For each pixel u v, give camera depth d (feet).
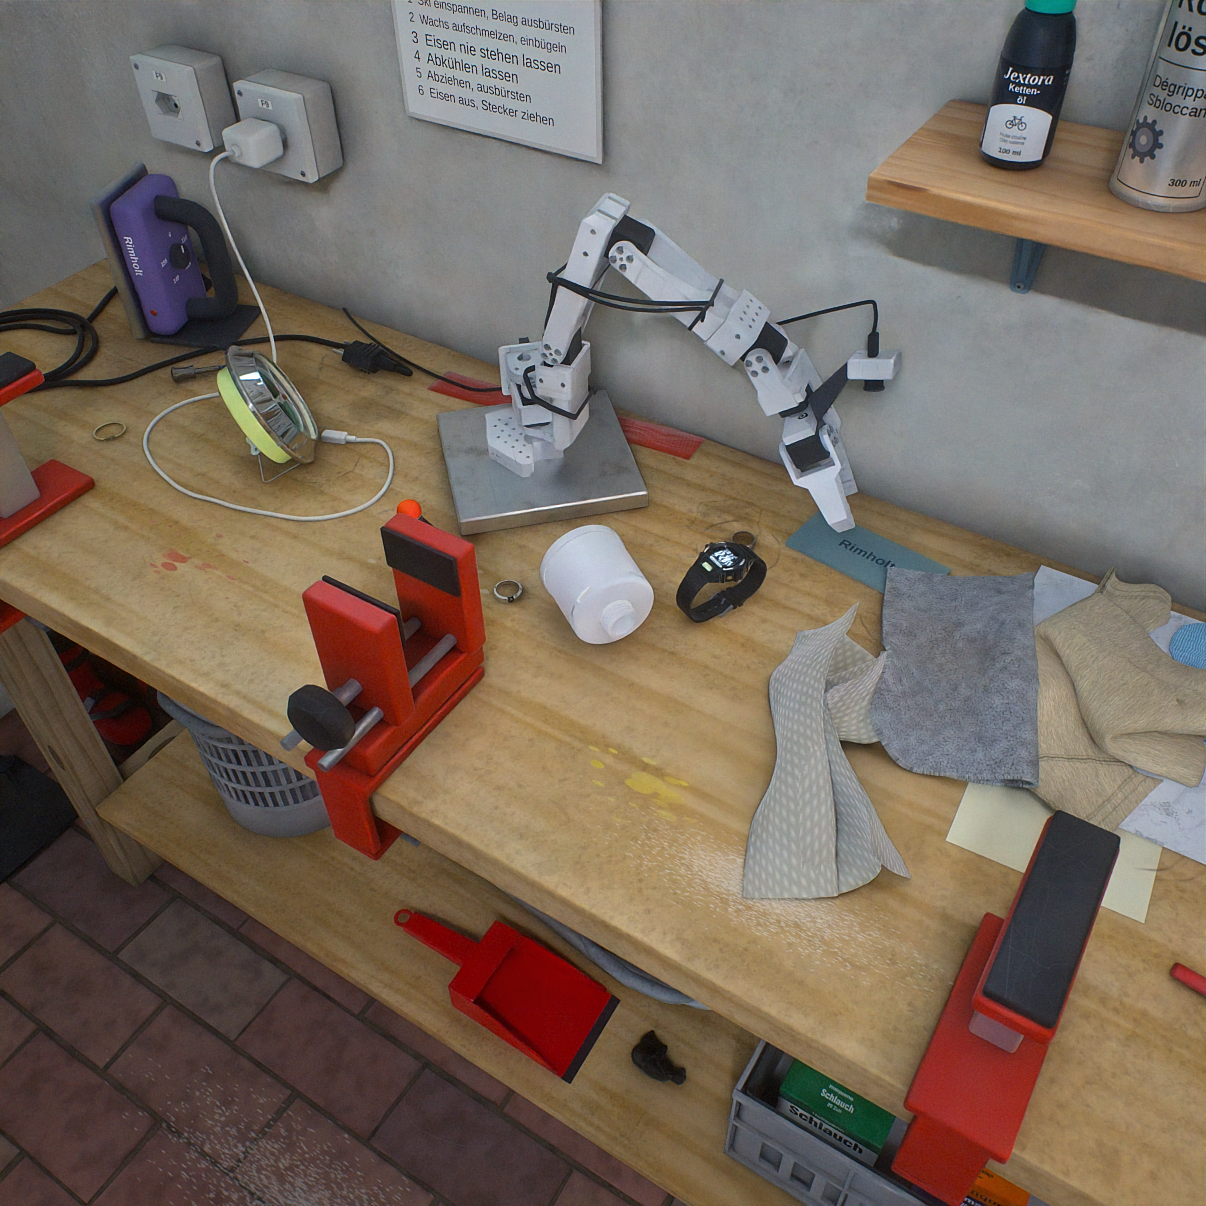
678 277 2.927
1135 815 2.522
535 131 3.221
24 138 4.717
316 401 3.779
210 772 4.922
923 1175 2.186
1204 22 1.903
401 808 2.596
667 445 3.567
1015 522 3.183
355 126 3.651
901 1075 2.117
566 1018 4.465
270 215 4.158
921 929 2.336
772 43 2.739
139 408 3.763
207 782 5.343
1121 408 2.824
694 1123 4.175
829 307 3.079
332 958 4.677
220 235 3.846
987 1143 1.990
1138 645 2.830
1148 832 2.489
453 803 2.582
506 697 2.813
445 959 4.666
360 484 3.448
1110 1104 2.074
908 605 2.988
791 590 3.081
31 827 5.979
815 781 2.455
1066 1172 1.989
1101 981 2.248
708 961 2.290
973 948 2.262
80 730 4.995
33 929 5.564
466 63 3.208
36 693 4.707
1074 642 2.737
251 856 5.041
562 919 2.480
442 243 3.753
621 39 2.938
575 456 3.434
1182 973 2.226
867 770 2.634
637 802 2.577
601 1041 4.405
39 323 4.177
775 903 2.384
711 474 3.460
